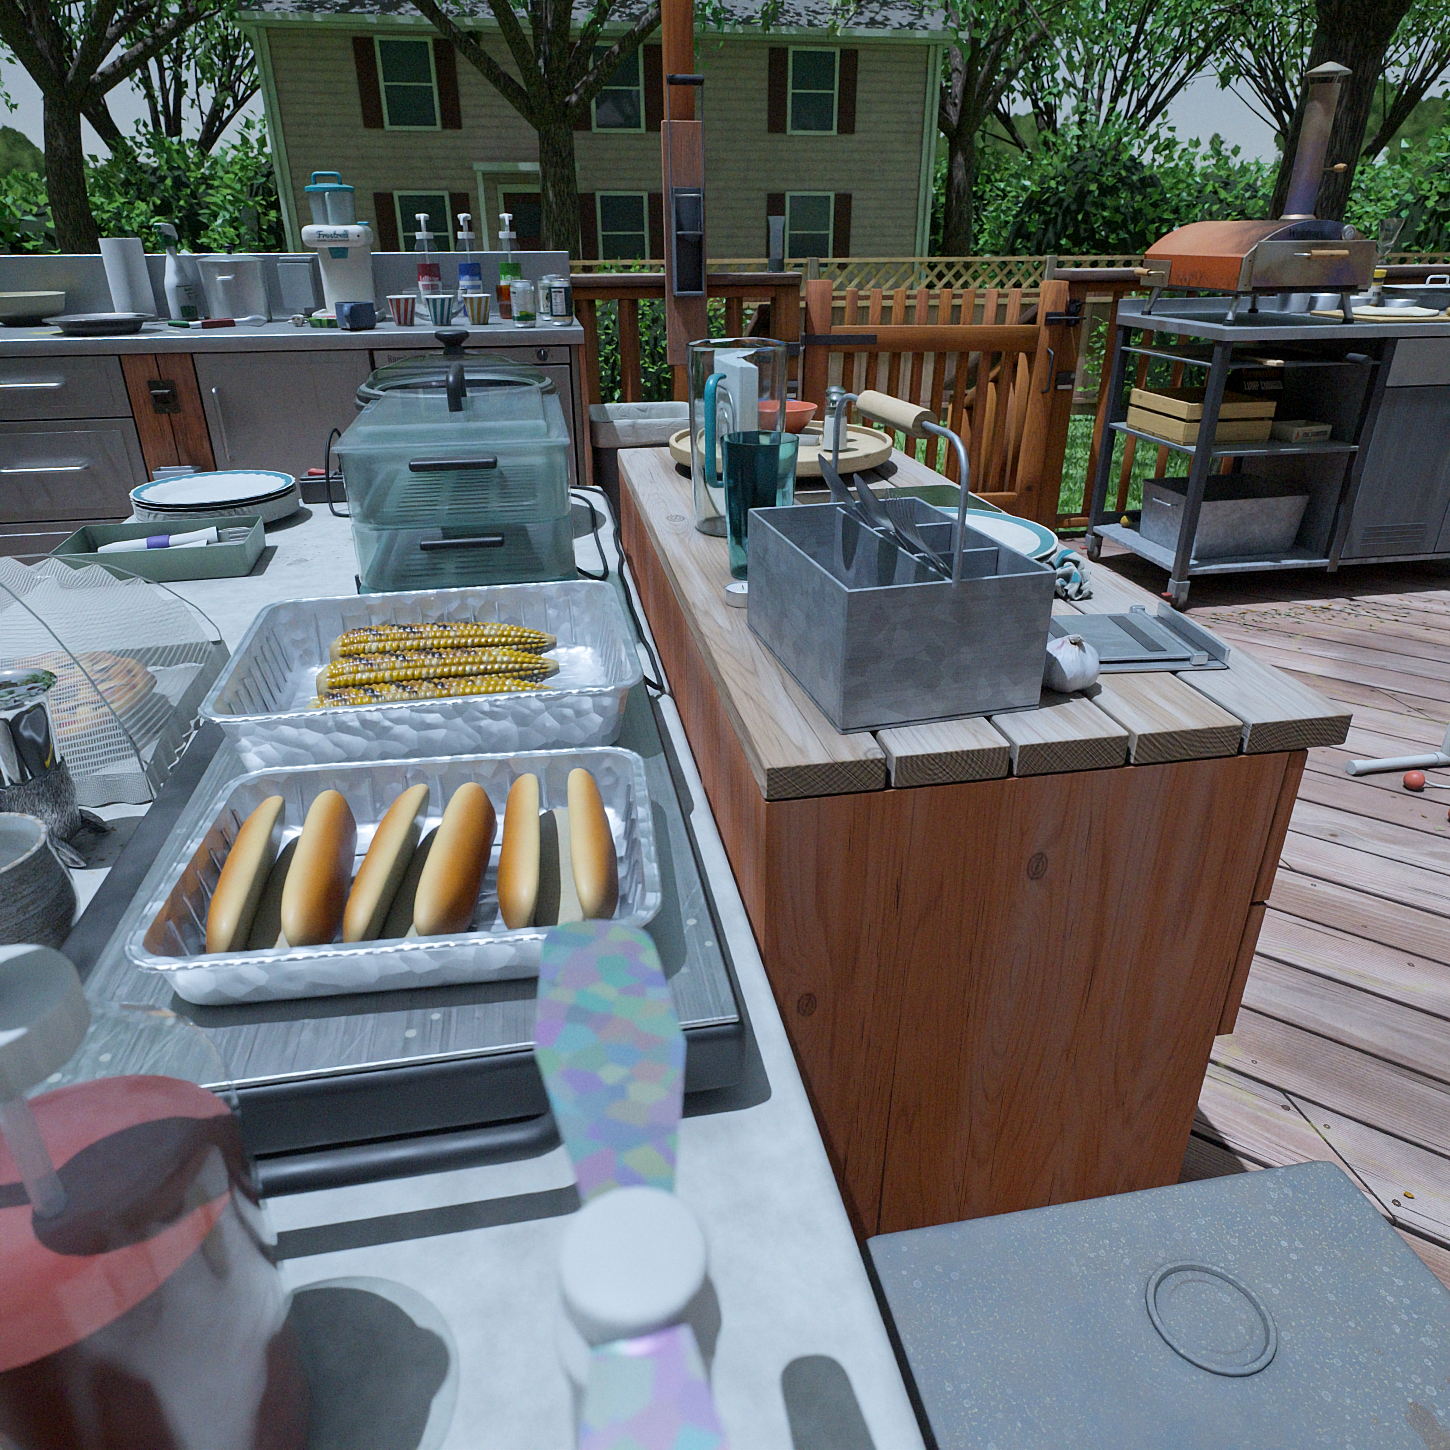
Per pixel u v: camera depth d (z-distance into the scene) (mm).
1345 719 816
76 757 867
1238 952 909
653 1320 163
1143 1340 712
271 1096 468
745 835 845
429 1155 439
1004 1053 906
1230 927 891
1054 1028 904
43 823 613
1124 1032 922
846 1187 942
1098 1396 678
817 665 813
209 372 2749
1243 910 885
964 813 787
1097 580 1122
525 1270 446
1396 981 1731
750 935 663
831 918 806
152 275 3159
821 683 809
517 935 495
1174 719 805
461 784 663
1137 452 8803
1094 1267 762
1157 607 1003
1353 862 2055
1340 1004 1680
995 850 808
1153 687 861
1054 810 801
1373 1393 679
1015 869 819
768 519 956
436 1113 488
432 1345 416
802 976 826
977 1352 705
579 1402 176
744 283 3532
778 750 760
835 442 944
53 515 2827
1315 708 822
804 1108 529
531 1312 429
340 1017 503
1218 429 3280
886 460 1586
